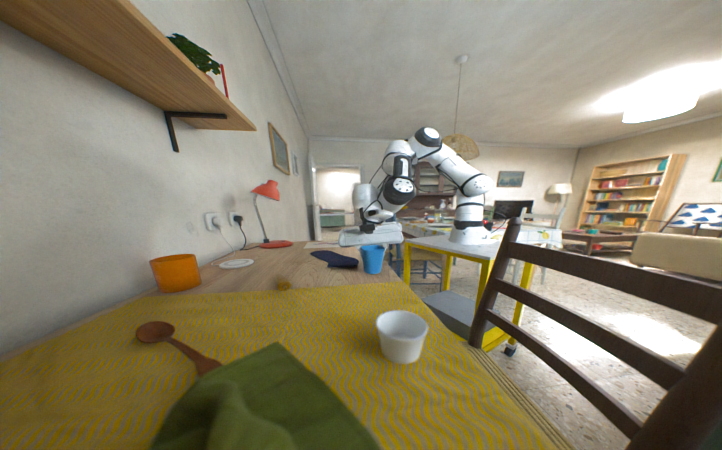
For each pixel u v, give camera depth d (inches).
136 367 9.44
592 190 161.03
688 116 116.18
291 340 11.23
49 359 9.99
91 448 6.27
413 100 95.69
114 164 16.73
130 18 11.17
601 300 61.02
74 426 6.91
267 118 57.23
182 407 7.14
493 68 73.69
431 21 54.60
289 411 7.20
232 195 35.61
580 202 175.91
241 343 11.03
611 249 110.03
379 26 55.98
